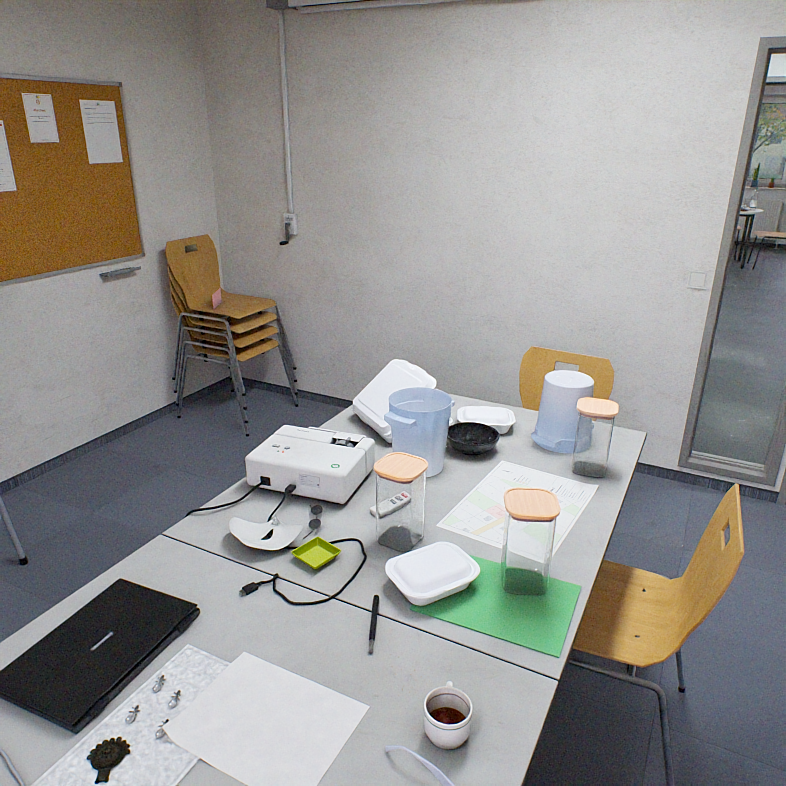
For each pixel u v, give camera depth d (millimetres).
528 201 3224
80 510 3044
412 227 3559
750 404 4307
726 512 1671
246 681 1172
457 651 1252
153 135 3602
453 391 3788
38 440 3307
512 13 2971
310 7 3335
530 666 1218
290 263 4016
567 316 3329
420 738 1071
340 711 1119
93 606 1323
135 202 3552
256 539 1572
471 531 1627
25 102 2918
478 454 2012
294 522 1658
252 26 3594
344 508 1722
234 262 4219
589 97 2942
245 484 1834
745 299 7041
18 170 2947
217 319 3623
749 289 7497
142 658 1206
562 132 3044
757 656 2227
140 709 1115
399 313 3779
